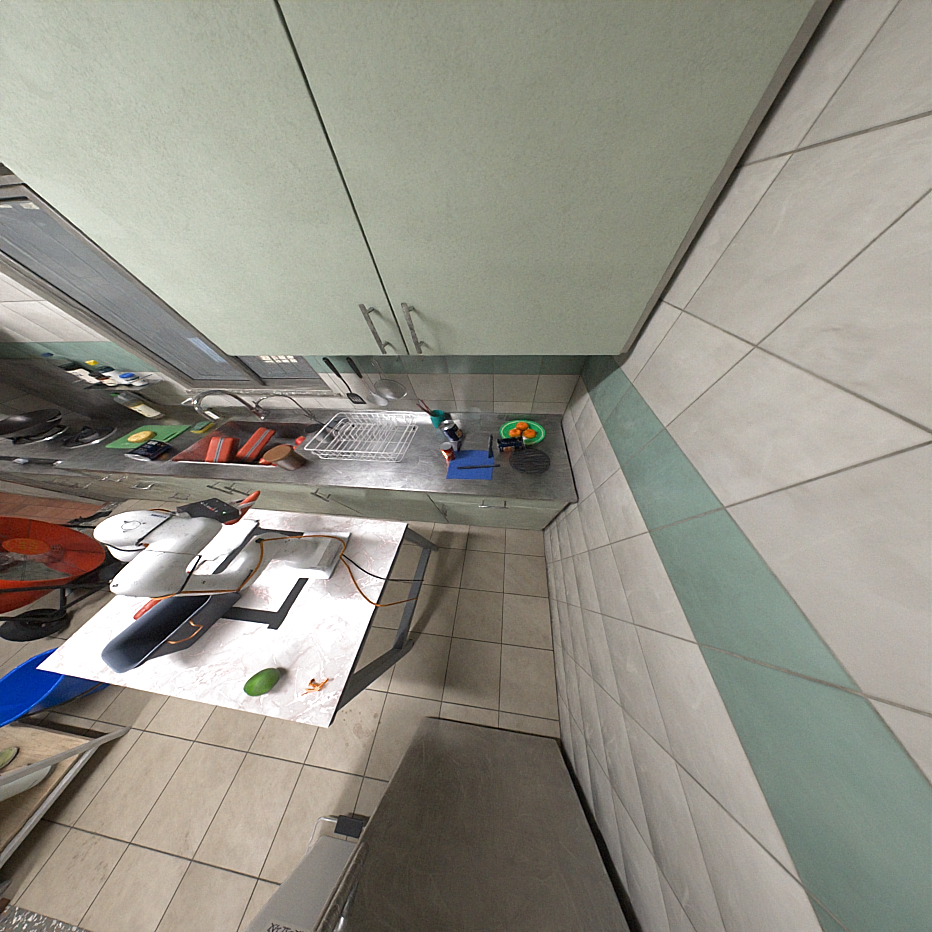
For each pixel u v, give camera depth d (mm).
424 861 469
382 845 489
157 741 954
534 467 1001
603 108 280
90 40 272
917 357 173
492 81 272
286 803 835
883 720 178
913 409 173
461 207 367
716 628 313
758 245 292
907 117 185
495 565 1397
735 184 328
